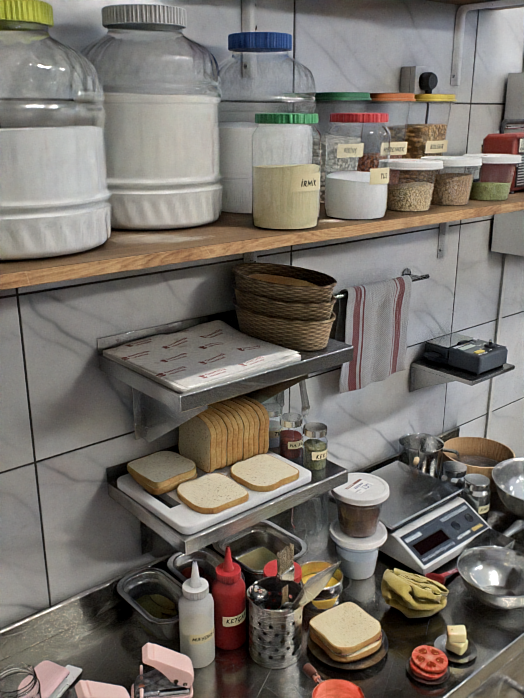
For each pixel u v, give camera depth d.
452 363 1.868
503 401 2.287
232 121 1.373
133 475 1.346
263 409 1.436
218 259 1.429
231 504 1.262
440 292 1.932
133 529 1.453
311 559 1.609
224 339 1.357
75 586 1.395
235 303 1.407
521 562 1.516
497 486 1.747
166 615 1.388
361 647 1.293
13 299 1.180
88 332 1.283
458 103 1.796
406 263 1.810
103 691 1.145
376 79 1.591
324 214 1.249
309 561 1.508
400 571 1.474
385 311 1.701
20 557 1.302
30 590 1.332
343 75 1.526
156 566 1.498
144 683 1.233
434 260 1.882
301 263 1.578
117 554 1.442
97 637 1.370
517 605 1.404
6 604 1.306
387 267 1.767
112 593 1.440
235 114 1.373
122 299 1.311
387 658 1.318
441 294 1.937
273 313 1.318
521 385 2.337
